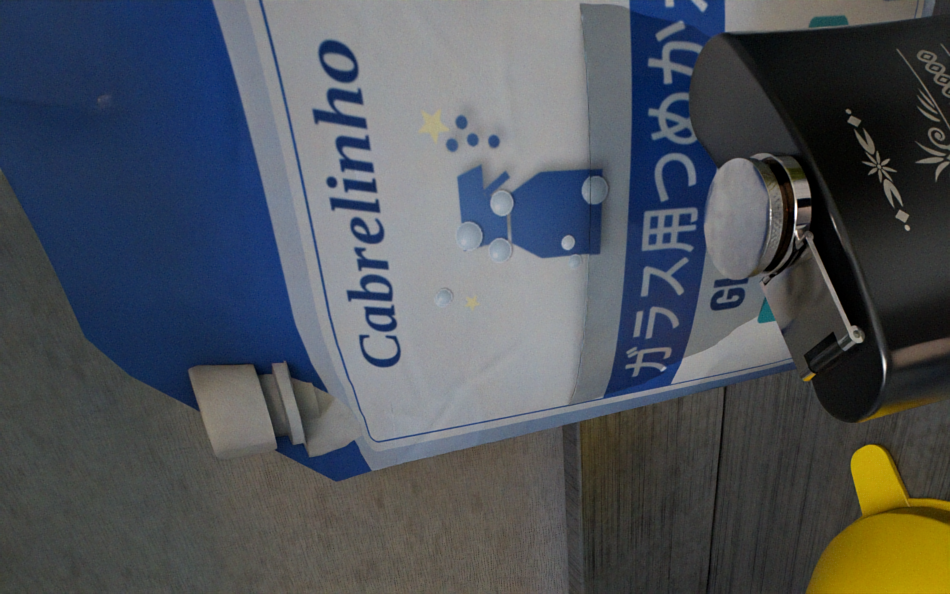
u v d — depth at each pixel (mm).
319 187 180
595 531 359
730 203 154
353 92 172
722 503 381
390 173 183
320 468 230
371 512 321
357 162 180
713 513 390
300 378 207
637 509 364
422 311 206
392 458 238
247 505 296
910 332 149
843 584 262
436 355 216
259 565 310
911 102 164
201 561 299
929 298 151
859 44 169
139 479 273
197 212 175
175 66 160
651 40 187
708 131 174
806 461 316
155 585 295
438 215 192
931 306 151
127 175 168
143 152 166
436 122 181
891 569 251
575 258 212
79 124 162
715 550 400
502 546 361
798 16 198
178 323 188
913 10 214
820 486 313
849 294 150
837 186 149
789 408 317
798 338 159
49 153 163
